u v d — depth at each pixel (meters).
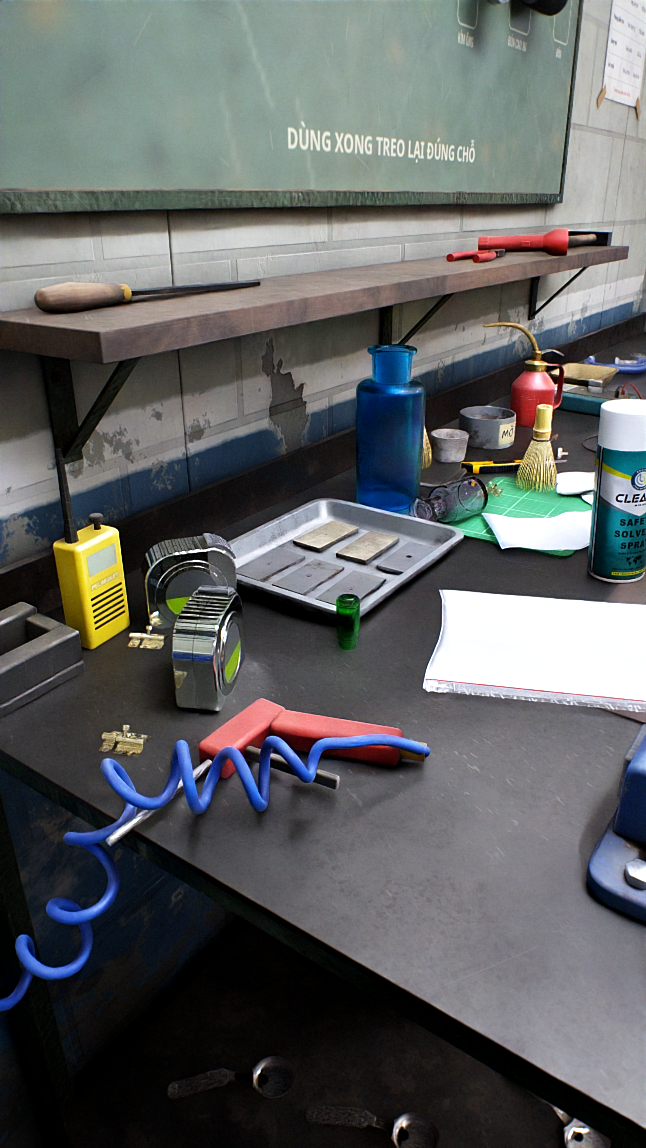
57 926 0.956
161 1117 0.997
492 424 1.287
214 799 0.550
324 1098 1.019
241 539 0.904
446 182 1.254
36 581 0.779
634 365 1.846
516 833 0.520
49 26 0.654
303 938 0.454
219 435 0.981
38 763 0.585
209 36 0.794
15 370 0.726
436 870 0.491
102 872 1.001
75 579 0.699
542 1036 0.392
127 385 0.840
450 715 0.639
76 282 0.756
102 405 0.736
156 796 0.553
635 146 2.023
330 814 0.537
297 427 1.111
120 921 1.056
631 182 2.067
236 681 0.683
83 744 0.606
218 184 0.856
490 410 1.367
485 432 1.294
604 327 2.131
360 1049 1.079
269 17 0.855
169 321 0.643
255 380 1.011
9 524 0.762
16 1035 0.943
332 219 1.059
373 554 0.904
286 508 1.063
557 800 0.548
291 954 1.218
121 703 0.655
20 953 0.542
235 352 0.967
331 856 0.502
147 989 1.147
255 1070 1.043
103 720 0.634
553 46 1.452
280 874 0.489
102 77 0.707
